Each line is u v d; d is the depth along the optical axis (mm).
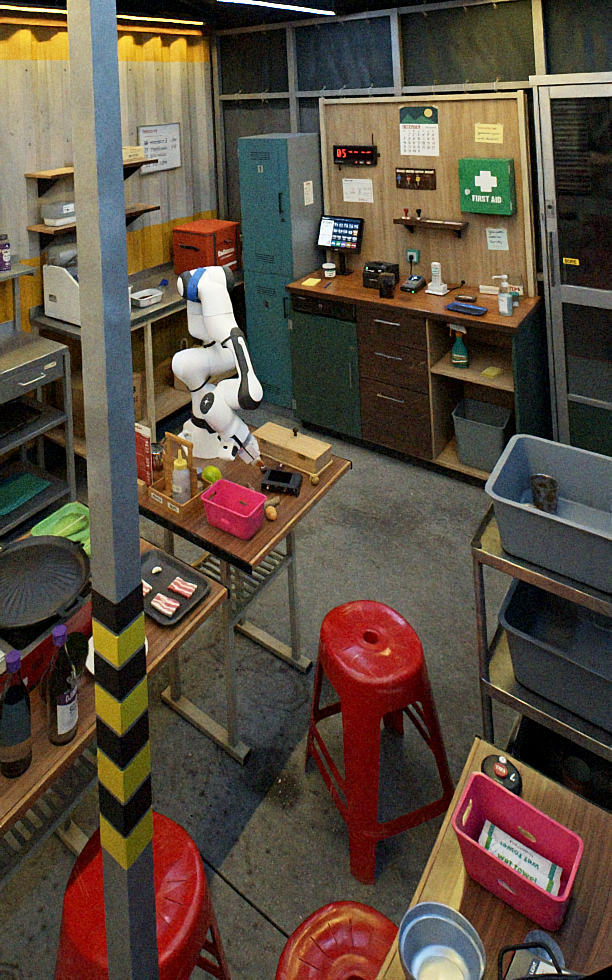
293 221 4110
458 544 2925
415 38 4062
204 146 4955
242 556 1887
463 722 2122
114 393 1020
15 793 1277
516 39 3685
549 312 3473
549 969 895
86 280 1036
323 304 3815
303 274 4170
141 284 4217
